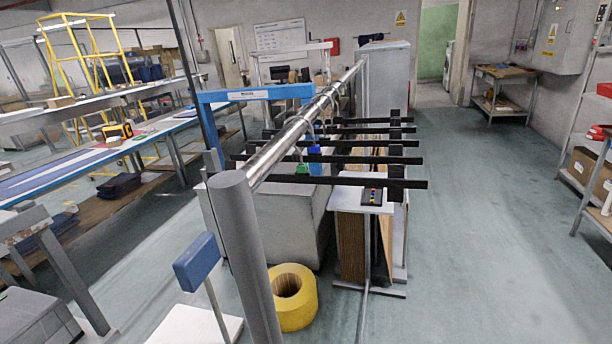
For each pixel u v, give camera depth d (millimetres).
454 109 5466
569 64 3054
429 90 7289
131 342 1720
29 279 2074
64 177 2250
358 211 1164
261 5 5871
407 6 5125
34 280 2103
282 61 6258
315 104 431
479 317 1614
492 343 1478
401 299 1779
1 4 6552
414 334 1568
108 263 2427
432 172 3252
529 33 4283
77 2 7168
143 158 4453
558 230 2174
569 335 1471
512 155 3412
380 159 437
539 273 1838
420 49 7853
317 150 458
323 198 2063
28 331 757
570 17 2956
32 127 2483
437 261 2029
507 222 2324
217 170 1556
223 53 6942
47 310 798
